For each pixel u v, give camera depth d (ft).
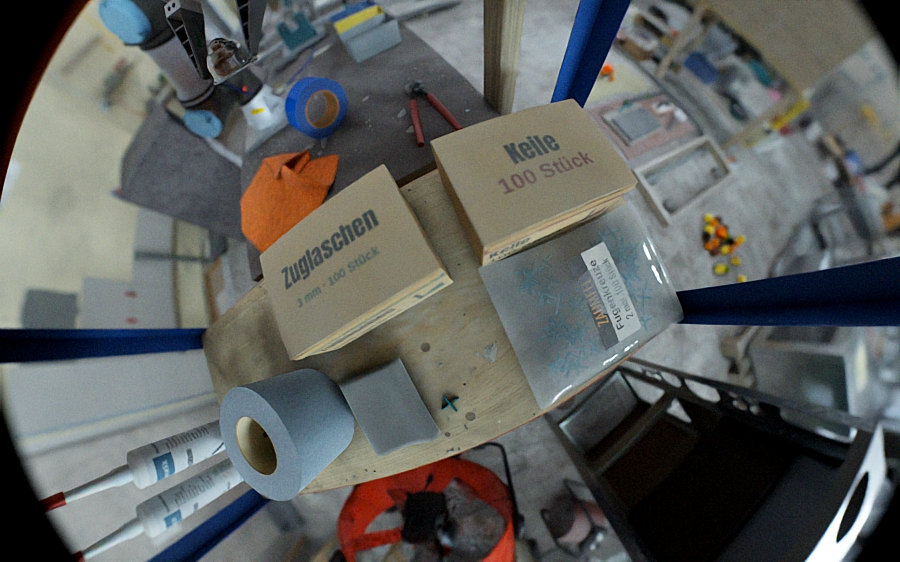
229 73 0.371
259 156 1.449
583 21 0.524
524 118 0.739
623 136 3.904
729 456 0.901
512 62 0.972
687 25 2.646
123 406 1.397
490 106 1.322
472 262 1.000
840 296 0.209
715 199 3.682
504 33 0.781
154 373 2.141
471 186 0.704
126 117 2.300
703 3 1.982
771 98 4.128
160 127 1.434
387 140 1.330
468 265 1.000
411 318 0.981
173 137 1.670
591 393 3.254
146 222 2.928
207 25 5.389
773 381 2.074
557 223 0.784
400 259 0.682
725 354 3.062
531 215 0.676
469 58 4.746
